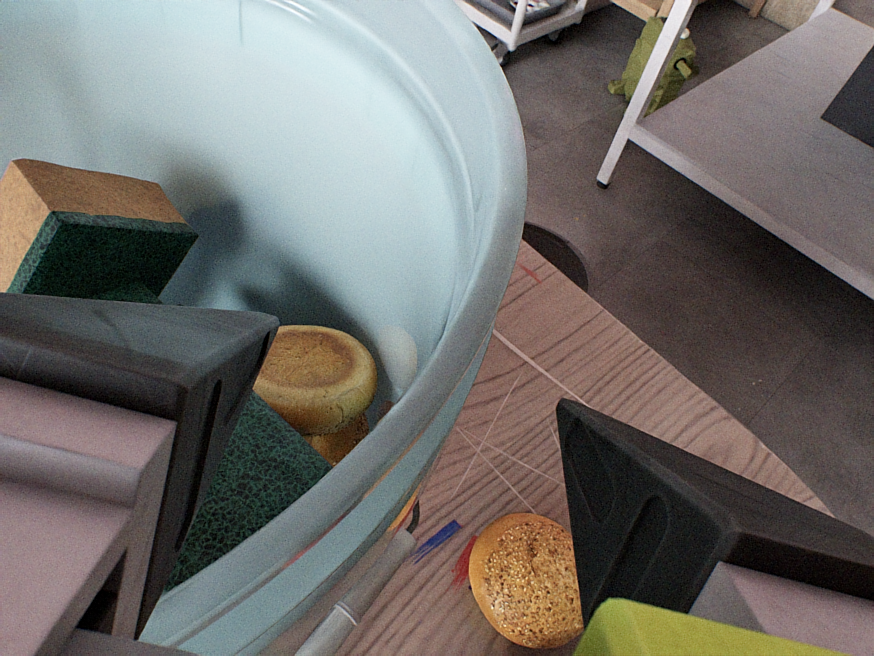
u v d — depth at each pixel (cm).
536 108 203.6
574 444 11.3
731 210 185.7
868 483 135.3
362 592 26.6
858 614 6.5
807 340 158.2
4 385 5.6
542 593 34.3
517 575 34.8
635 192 184.5
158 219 32.6
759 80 187.5
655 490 8.2
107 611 5.4
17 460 5.1
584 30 239.8
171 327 7.8
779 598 6.3
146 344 6.5
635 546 8.4
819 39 209.9
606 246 168.7
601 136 199.2
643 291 160.5
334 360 32.3
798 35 209.5
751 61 194.0
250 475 25.1
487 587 35.2
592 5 246.9
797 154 166.3
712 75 232.6
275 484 25.1
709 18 261.0
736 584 6.3
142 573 6.3
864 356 157.6
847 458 138.4
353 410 30.9
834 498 131.8
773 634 5.8
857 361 156.3
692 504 7.3
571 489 10.7
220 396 7.7
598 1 248.0
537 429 44.6
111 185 32.0
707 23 257.9
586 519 9.8
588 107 208.2
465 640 35.6
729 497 7.6
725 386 145.7
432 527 39.3
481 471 42.0
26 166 28.5
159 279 34.5
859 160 168.7
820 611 6.3
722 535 6.6
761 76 189.1
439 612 36.3
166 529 6.8
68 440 5.2
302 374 31.3
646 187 186.7
